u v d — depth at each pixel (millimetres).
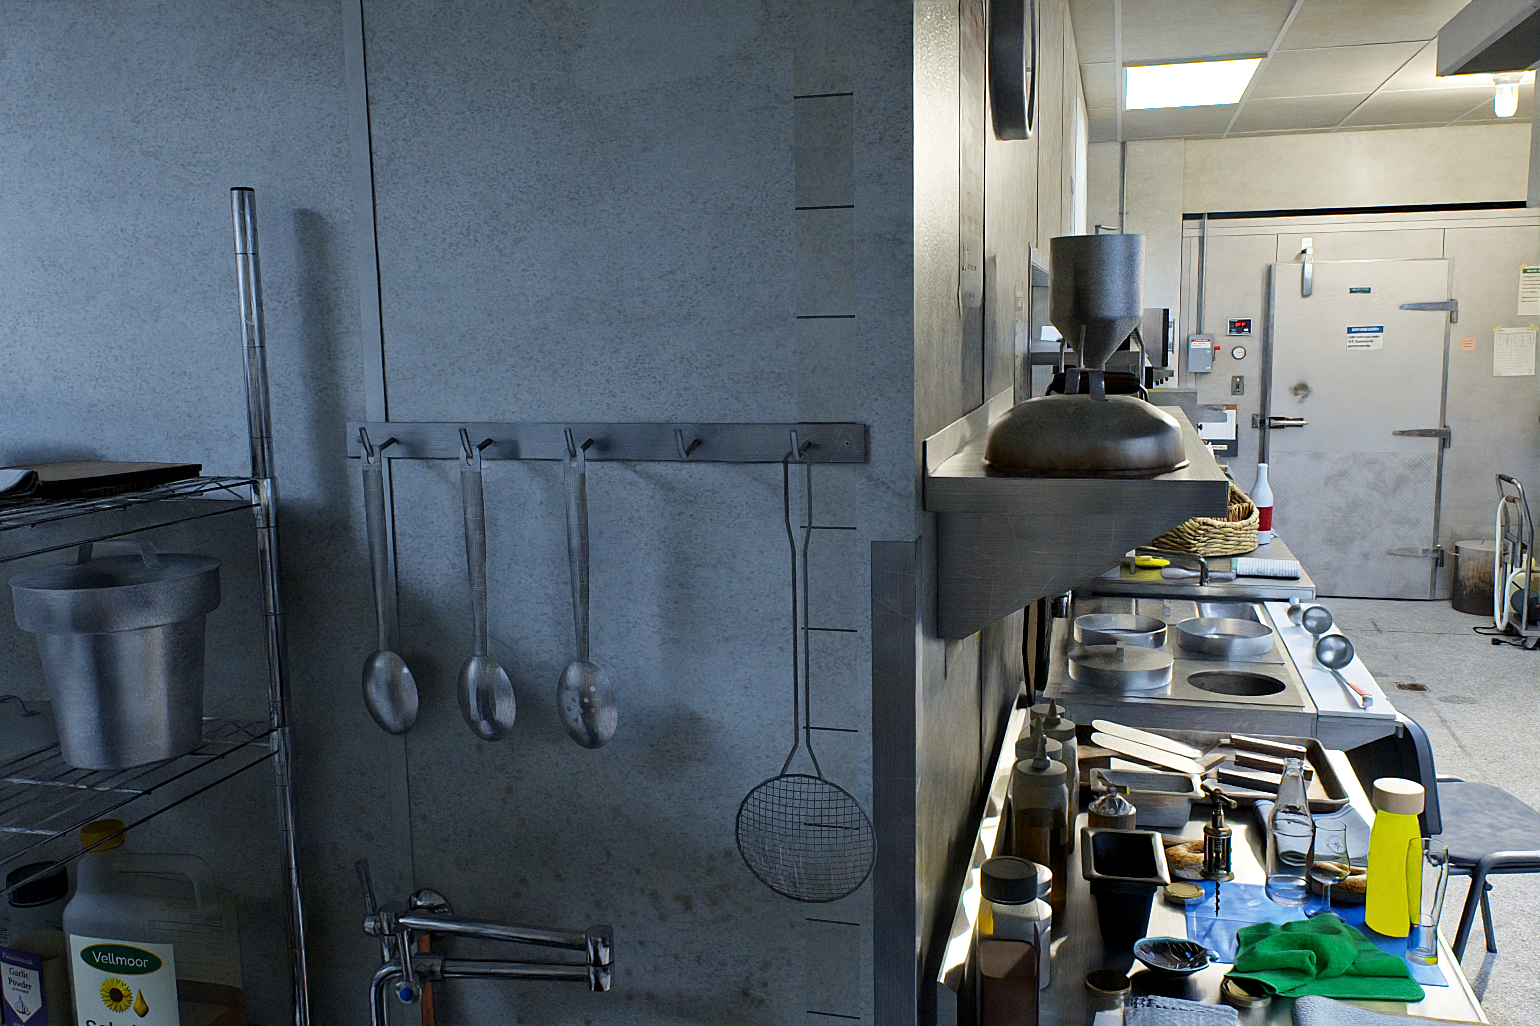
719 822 1397
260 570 1451
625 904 1442
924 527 1361
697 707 1384
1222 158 7802
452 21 1348
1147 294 7932
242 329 1413
